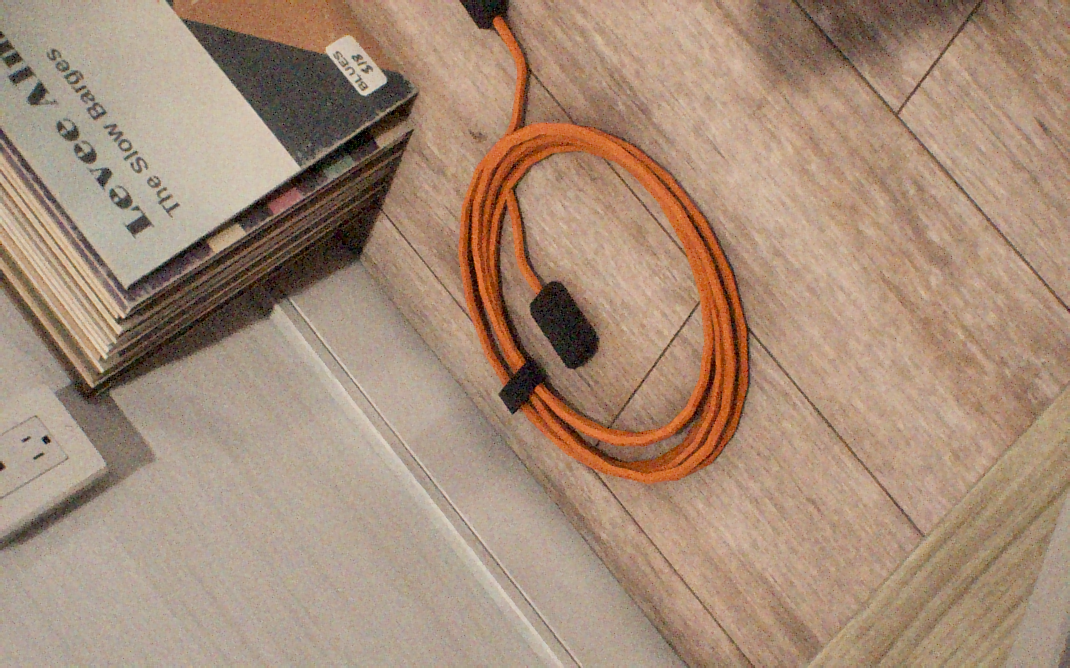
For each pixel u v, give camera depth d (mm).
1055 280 981
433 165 1204
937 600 920
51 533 942
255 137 1090
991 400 1024
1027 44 951
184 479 1031
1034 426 862
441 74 1177
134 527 983
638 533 1198
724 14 1047
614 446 1187
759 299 1091
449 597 1115
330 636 1026
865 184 1028
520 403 1187
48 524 945
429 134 1198
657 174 1091
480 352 1229
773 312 1088
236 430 1087
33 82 1025
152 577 968
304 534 1067
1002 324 1006
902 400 1056
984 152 982
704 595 1182
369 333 1217
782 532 1132
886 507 1084
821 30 1016
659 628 1212
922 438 1056
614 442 1158
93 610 927
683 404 1146
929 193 1008
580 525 1224
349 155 1149
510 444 1238
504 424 1236
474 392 1243
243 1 1153
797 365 1089
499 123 1162
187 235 1019
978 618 909
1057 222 971
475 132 1176
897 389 1056
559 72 1124
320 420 1145
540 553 1182
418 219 1225
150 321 1022
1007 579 894
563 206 1153
